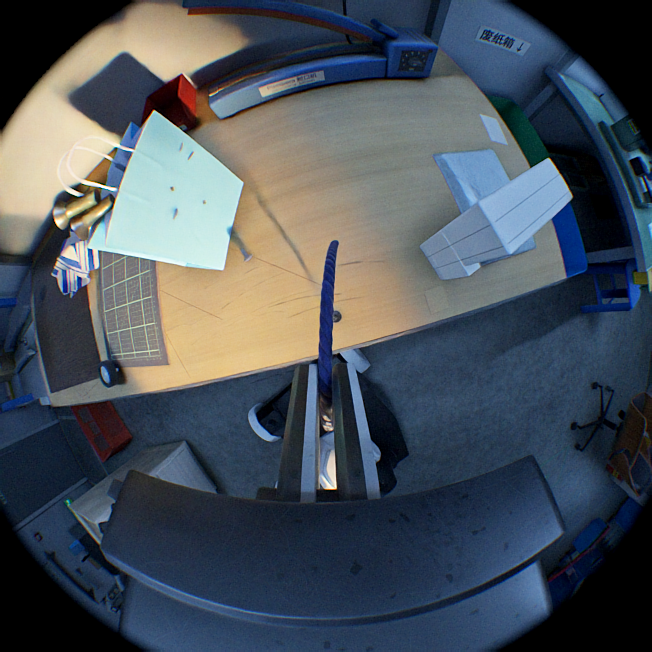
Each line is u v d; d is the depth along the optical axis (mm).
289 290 339
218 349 359
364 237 321
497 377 1025
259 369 354
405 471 1123
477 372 1036
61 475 1250
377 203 314
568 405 968
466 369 1042
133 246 174
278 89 278
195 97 316
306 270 334
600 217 638
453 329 1033
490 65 269
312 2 142
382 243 319
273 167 323
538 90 283
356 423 63
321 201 322
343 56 228
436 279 316
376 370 1089
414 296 321
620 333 835
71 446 1600
